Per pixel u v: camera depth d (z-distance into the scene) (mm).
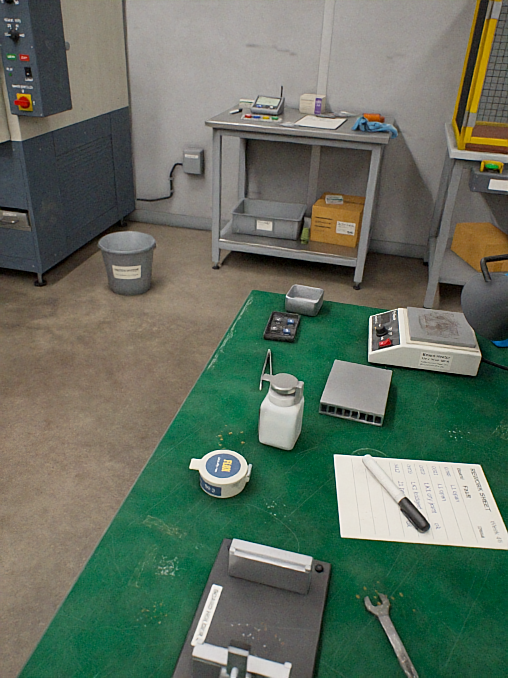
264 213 3435
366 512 737
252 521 717
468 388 989
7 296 2849
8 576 1493
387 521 725
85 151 3074
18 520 1651
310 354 1063
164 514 720
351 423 893
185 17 3192
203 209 3723
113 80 3236
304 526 713
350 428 882
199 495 750
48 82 2397
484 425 903
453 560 679
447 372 1030
